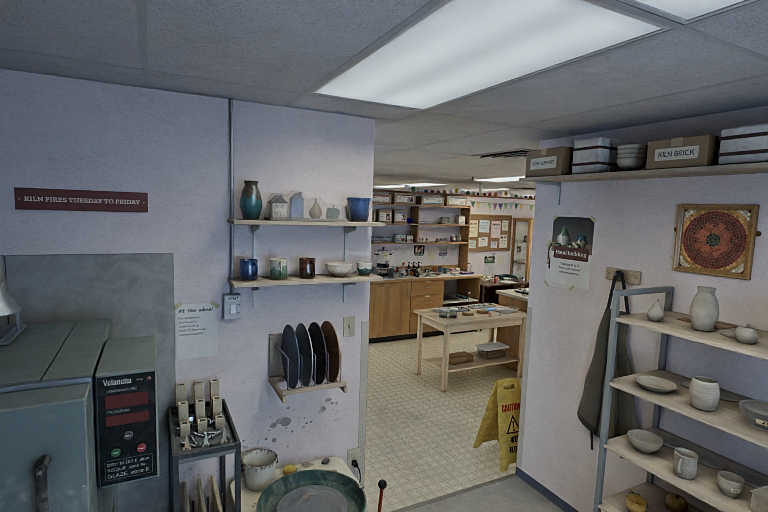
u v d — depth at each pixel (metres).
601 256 2.570
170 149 1.994
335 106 2.167
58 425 1.026
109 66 1.642
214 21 1.204
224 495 2.248
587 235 2.648
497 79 1.652
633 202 2.393
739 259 1.960
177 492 1.720
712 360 2.069
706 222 2.074
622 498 2.179
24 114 1.752
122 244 1.951
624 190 2.437
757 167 1.700
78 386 1.111
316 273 2.368
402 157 4.182
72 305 1.883
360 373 2.551
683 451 1.887
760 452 1.911
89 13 1.179
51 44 1.427
